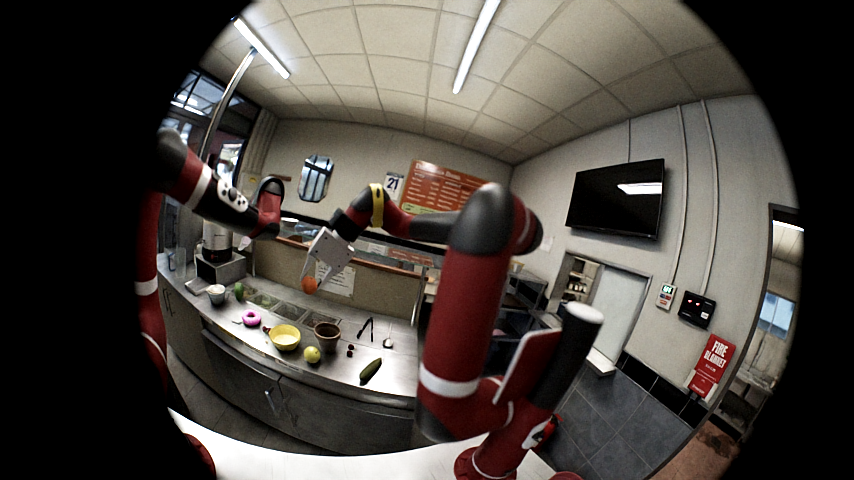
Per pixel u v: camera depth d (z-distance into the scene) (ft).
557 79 3.375
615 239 3.954
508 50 2.893
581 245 5.056
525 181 9.125
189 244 1.463
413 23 2.275
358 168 9.050
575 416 3.416
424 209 10.223
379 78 4.570
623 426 2.221
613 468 1.786
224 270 1.915
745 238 0.991
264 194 1.209
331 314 3.009
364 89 5.224
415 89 5.230
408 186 9.812
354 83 4.761
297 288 3.222
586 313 1.013
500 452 1.160
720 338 1.163
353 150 8.766
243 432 1.202
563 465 2.864
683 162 2.145
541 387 1.107
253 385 1.486
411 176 9.742
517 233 0.985
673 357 1.965
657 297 2.656
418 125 8.262
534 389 1.148
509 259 0.960
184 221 1.202
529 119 5.731
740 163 0.875
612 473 1.718
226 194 0.632
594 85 3.014
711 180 1.598
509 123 6.419
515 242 0.980
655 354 2.339
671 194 2.543
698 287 1.854
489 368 6.716
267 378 1.546
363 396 2.062
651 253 2.963
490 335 0.987
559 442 3.400
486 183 10.640
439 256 10.871
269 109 5.476
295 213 8.566
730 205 1.259
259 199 1.183
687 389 1.443
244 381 1.432
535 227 1.257
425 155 9.704
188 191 0.299
